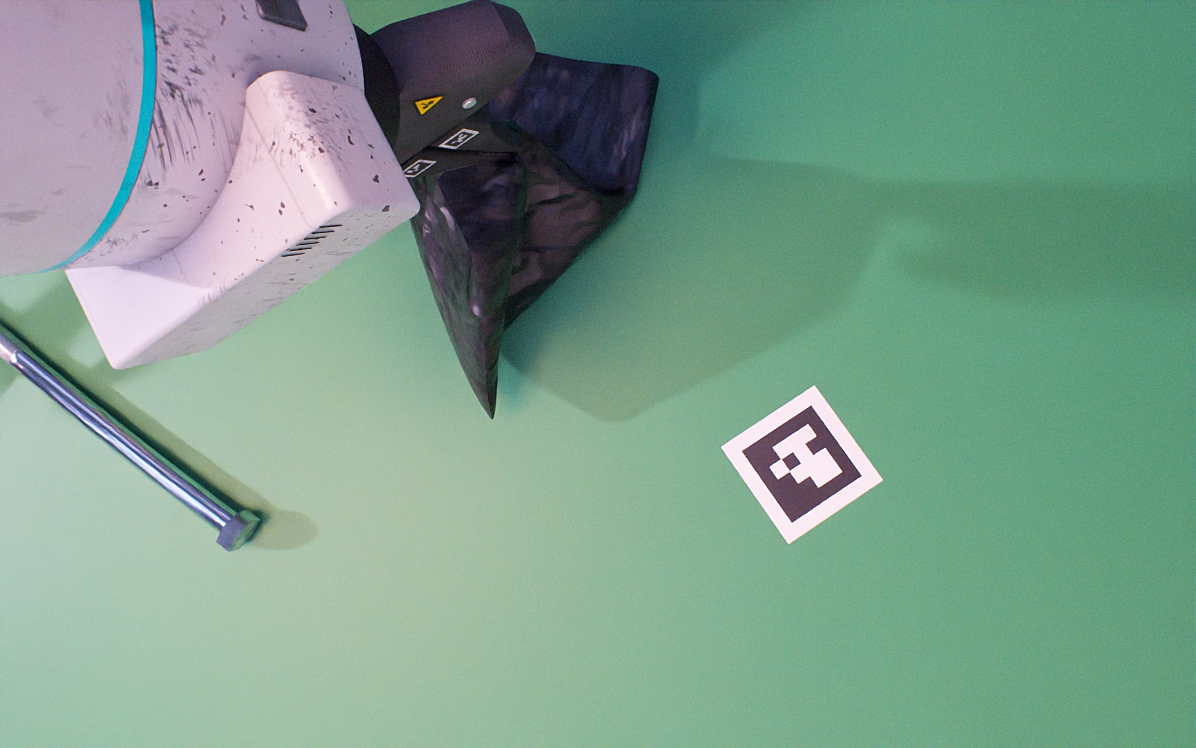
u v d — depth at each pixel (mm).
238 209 175
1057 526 501
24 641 480
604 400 505
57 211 142
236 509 493
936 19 542
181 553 489
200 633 483
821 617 491
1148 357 515
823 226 522
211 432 499
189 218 175
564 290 514
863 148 529
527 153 434
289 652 483
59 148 133
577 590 491
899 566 496
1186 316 519
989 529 500
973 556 497
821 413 507
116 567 487
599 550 494
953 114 533
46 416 498
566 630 487
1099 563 498
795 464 502
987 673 489
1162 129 535
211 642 483
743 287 516
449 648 485
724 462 502
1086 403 511
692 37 537
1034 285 520
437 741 478
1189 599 496
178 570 488
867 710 485
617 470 500
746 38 537
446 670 483
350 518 493
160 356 213
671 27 537
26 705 476
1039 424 508
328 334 507
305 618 486
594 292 514
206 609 485
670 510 498
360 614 487
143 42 141
